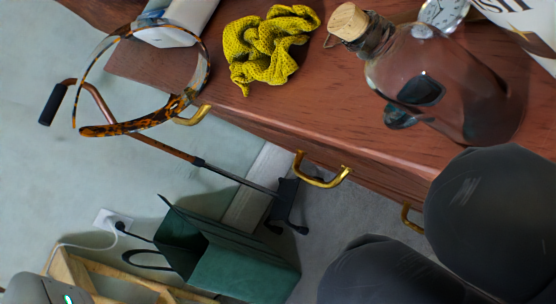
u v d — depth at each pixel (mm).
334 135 367
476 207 62
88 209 1742
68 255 1677
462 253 64
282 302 1678
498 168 63
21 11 1521
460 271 67
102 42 549
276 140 975
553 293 60
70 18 1589
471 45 305
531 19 167
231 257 1561
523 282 61
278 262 1691
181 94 607
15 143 1598
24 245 1673
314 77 419
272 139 1006
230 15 618
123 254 1647
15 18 1518
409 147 308
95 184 1735
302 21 441
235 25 479
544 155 237
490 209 61
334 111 379
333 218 1708
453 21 310
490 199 62
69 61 1617
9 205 1628
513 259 61
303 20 441
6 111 1567
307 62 437
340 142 360
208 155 1883
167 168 1830
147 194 1819
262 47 454
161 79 702
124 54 926
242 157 1940
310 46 445
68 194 1703
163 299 1824
